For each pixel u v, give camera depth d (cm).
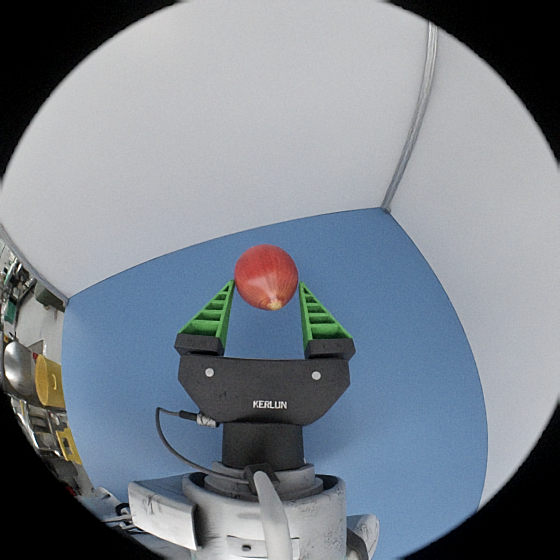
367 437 26.5
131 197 29.5
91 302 38.9
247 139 30.2
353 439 26.6
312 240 50.5
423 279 45.2
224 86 18.6
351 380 33.0
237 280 19.0
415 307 40.9
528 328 13.4
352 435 27.1
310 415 9.4
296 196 47.4
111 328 35.8
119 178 24.3
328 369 11.7
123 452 19.2
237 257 47.2
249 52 13.2
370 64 16.1
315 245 49.6
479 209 24.8
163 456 22.0
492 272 25.3
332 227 53.3
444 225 38.0
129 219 33.5
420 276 45.7
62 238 23.6
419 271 46.6
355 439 26.5
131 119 15.9
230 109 23.3
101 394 26.1
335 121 30.3
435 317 39.3
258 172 37.9
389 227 55.0
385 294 42.7
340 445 26.1
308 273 45.2
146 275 44.2
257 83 19.8
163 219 38.4
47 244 20.3
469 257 32.2
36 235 15.3
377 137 35.1
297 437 8.5
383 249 49.9
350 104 26.4
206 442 25.7
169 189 32.9
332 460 24.4
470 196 26.1
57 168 10.9
